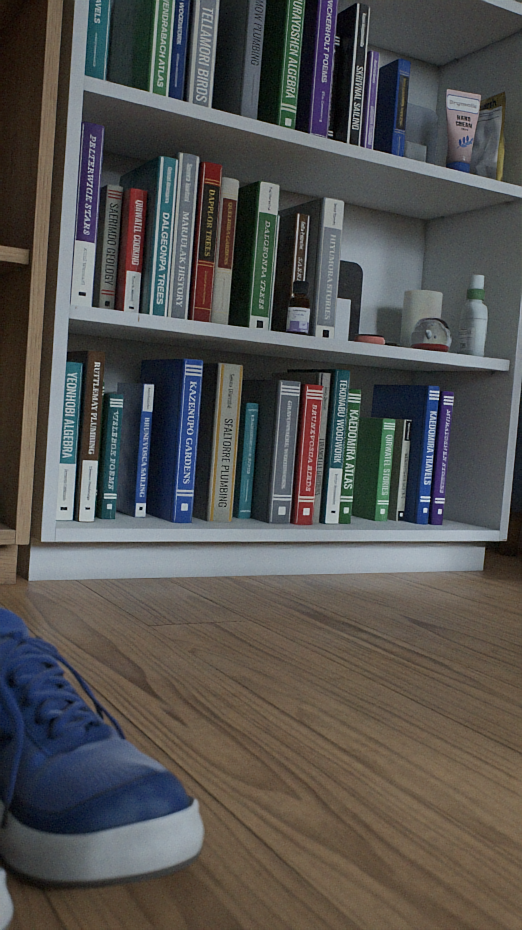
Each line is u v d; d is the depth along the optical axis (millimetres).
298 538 1369
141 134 1341
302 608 1186
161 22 1243
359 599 1274
